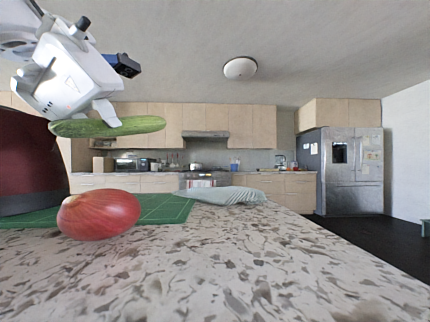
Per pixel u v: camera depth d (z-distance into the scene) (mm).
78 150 2185
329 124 2281
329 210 2116
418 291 91
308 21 1084
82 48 156
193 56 1422
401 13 1030
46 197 270
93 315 78
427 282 961
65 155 2060
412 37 1224
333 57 1445
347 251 134
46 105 234
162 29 1141
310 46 1311
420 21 1088
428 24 1112
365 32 1176
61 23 144
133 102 2379
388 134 2254
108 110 217
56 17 143
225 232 174
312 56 1430
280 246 143
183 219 212
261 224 198
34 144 265
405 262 1160
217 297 88
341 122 2292
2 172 226
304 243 149
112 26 1115
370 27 1134
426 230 1578
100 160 2092
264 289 93
